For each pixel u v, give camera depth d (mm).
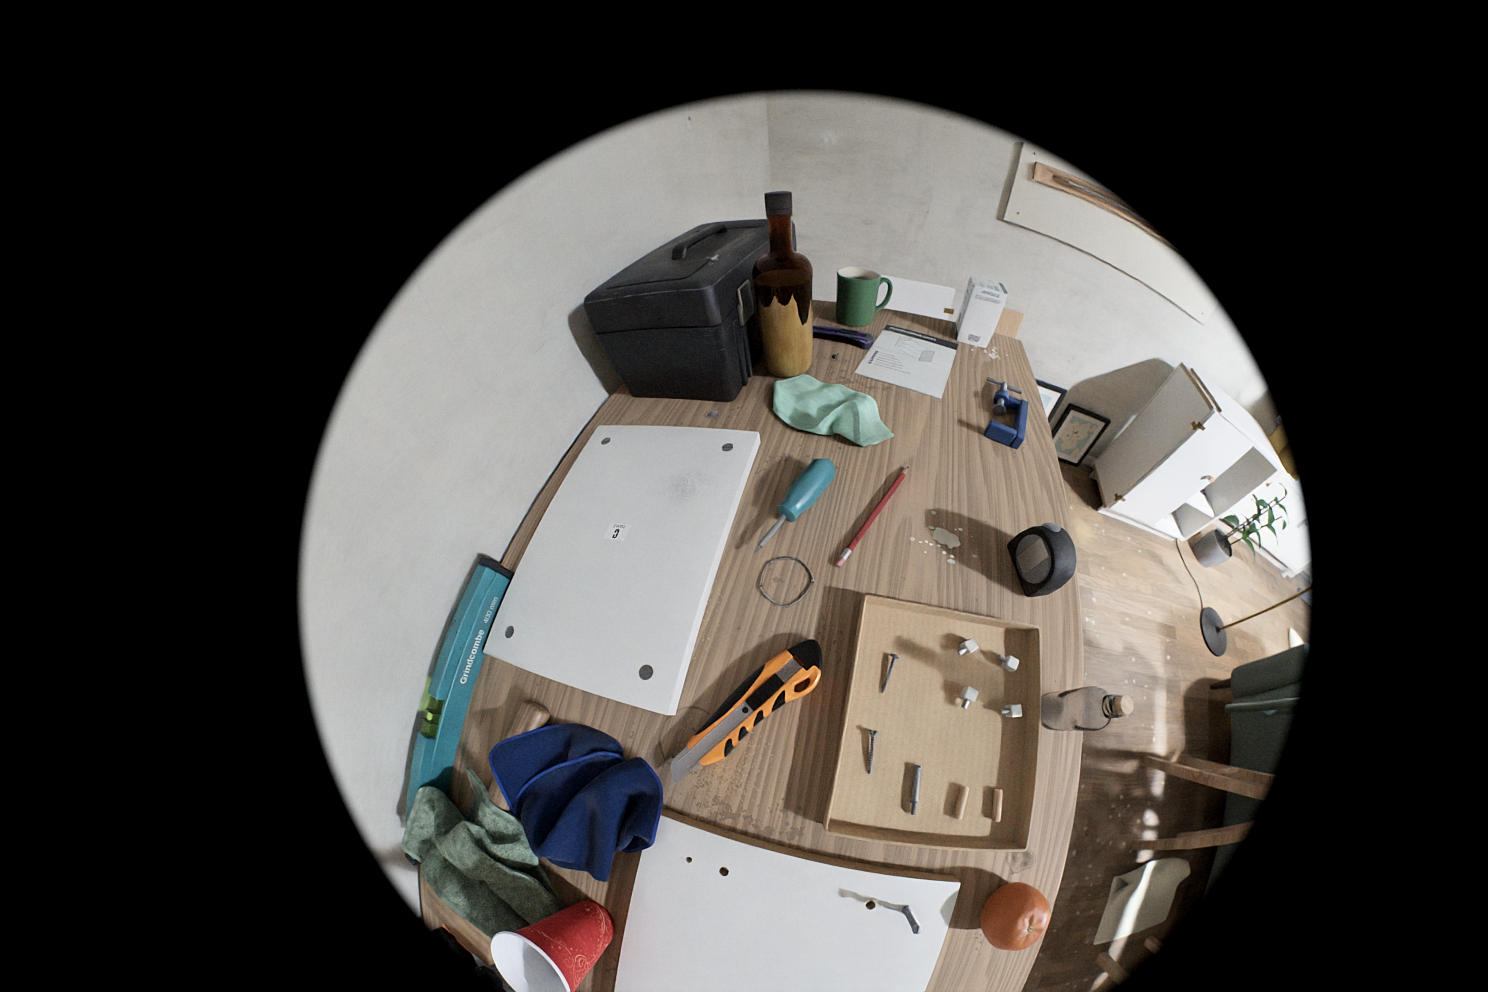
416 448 219
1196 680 958
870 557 349
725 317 337
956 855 239
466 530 312
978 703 286
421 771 214
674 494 365
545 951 125
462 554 313
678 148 314
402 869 177
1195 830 708
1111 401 1048
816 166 602
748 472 392
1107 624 1076
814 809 259
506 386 306
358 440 146
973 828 244
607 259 358
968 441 416
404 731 238
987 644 307
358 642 182
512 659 293
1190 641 1025
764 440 418
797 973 188
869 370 474
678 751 279
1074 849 782
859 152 534
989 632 311
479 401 277
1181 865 627
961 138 402
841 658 309
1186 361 703
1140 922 594
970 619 309
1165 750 869
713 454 387
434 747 236
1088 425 1183
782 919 209
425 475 240
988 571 341
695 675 305
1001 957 192
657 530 347
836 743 280
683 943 197
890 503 376
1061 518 368
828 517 369
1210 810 725
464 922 147
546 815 231
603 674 288
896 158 530
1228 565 1168
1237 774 559
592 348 419
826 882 221
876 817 252
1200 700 922
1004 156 410
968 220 664
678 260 327
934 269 862
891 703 289
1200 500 966
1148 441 933
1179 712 917
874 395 452
